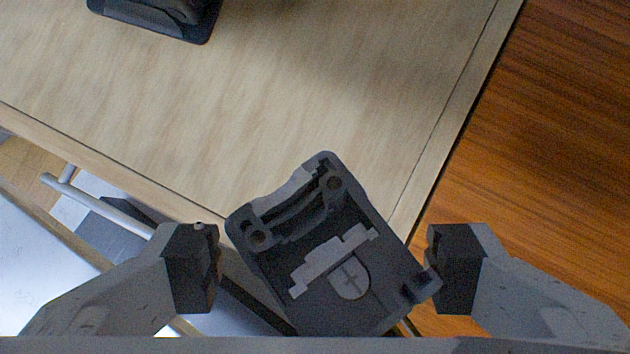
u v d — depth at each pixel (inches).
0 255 17.49
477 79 12.10
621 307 11.25
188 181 12.27
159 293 3.67
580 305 2.97
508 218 11.65
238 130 12.34
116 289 3.25
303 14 12.59
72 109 12.70
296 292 4.01
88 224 35.73
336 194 4.12
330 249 3.70
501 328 3.58
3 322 17.20
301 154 12.16
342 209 4.74
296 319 3.93
